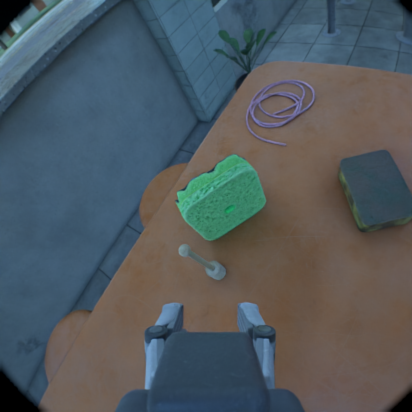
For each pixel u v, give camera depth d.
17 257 0.946
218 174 0.264
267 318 0.274
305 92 0.420
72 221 1.124
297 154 0.365
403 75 0.365
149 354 0.101
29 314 1.058
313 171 0.342
